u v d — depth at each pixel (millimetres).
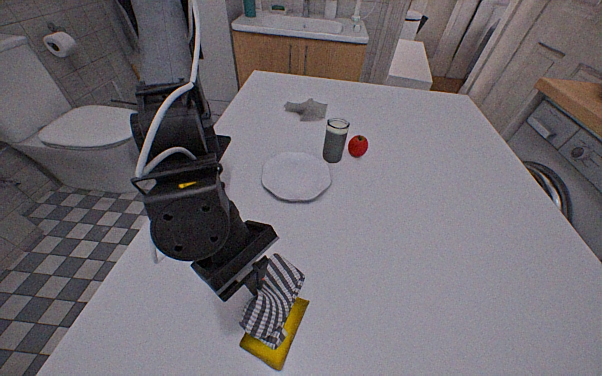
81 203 1446
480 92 2036
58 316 1032
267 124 872
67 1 1474
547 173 886
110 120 1275
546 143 927
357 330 428
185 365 378
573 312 477
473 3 2718
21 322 1008
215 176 220
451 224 610
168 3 302
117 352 383
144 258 493
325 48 1372
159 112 190
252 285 320
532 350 425
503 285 506
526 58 1579
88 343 389
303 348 404
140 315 421
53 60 1435
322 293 469
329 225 582
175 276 472
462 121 988
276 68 1479
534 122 955
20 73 1137
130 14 310
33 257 1201
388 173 730
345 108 996
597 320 469
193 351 391
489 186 720
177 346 394
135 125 223
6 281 1115
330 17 1554
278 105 975
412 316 451
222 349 395
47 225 1329
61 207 1416
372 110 1000
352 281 490
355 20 1553
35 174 1409
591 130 779
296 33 1319
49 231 1305
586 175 776
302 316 430
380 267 515
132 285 455
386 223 598
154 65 255
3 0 1185
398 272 510
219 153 717
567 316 470
